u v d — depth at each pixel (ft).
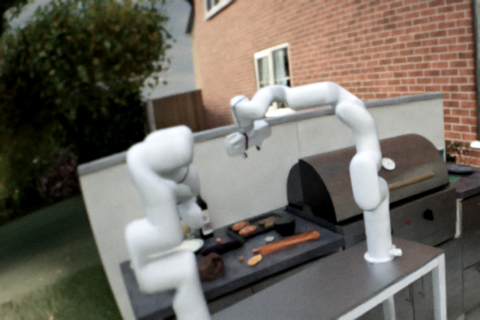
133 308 4.107
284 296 4.429
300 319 3.991
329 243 5.672
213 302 4.676
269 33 19.132
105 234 5.111
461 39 11.239
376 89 14.566
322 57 16.375
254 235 6.070
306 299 4.353
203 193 6.210
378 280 4.679
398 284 4.747
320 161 6.155
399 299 7.070
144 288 2.918
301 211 6.686
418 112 9.190
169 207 2.865
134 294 4.426
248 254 5.432
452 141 12.781
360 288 4.528
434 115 9.570
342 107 4.378
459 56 11.504
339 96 4.758
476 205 8.013
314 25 16.122
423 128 9.419
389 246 5.120
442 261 5.371
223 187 6.446
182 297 3.121
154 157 2.779
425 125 9.441
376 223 4.930
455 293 8.196
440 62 12.083
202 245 5.836
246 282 4.877
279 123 6.880
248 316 4.058
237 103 4.514
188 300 3.150
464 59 11.416
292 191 6.832
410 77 13.180
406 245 5.540
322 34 15.903
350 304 4.225
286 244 5.521
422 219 6.996
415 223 6.898
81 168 4.596
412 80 13.160
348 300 4.301
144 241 2.795
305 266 5.563
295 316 4.045
